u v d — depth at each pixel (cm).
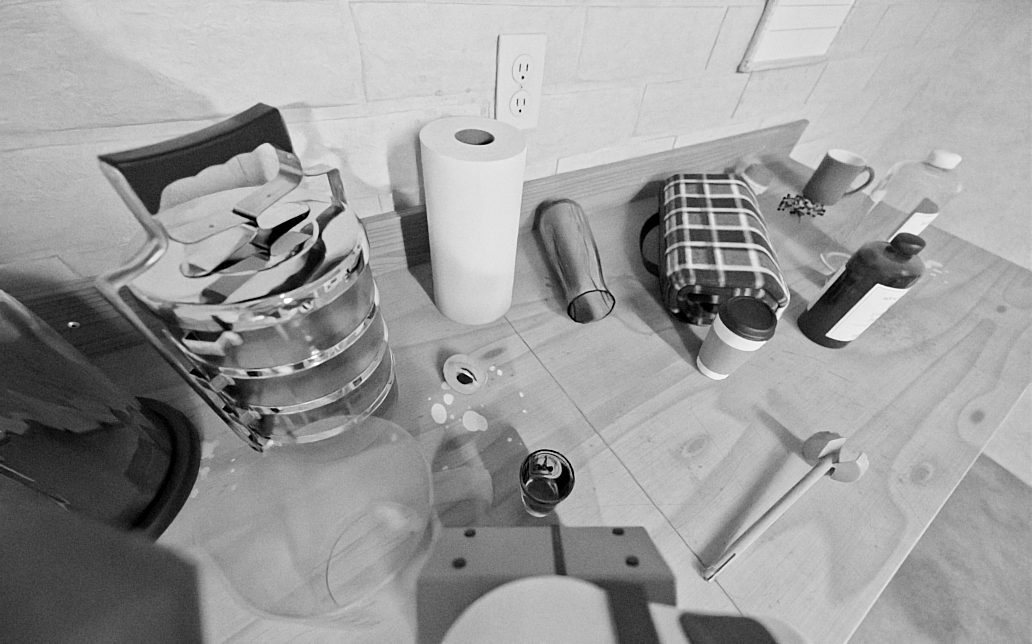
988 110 127.6
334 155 46.9
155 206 21.2
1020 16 116.2
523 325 56.0
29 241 37.7
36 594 5.7
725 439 47.2
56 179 36.0
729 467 44.8
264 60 38.2
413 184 55.4
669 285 55.2
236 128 23.7
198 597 8.1
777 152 103.5
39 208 36.6
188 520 35.7
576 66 57.4
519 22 48.7
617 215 78.5
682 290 55.0
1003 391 57.6
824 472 42.7
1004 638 115.3
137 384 43.8
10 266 38.2
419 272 61.0
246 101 39.5
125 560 7.1
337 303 27.9
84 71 32.9
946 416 53.3
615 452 44.6
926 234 87.0
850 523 42.1
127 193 20.4
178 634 7.1
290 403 31.1
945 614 117.9
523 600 13.3
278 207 29.8
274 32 37.4
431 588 17.2
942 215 143.8
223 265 25.5
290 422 32.9
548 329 56.0
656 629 12.0
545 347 53.7
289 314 25.0
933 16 106.9
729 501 42.2
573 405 48.1
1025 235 130.1
